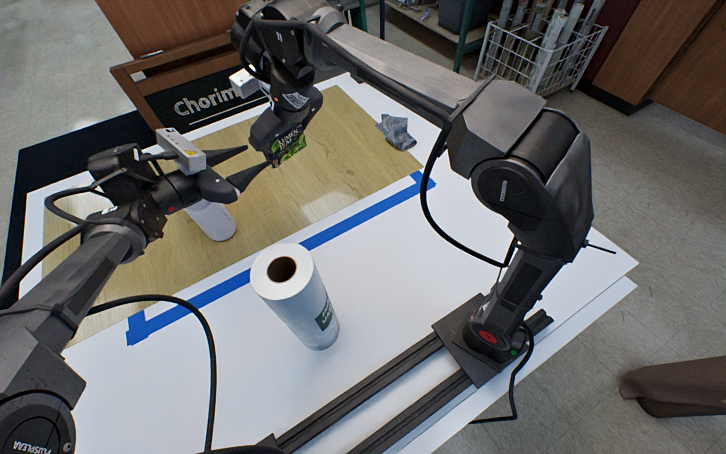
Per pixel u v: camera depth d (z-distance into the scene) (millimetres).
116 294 695
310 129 993
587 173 255
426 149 907
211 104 1269
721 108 1831
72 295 221
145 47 1079
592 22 2025
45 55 3423
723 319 1396
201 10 1087
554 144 233
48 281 254
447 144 268
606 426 1198
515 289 349
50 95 2914
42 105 2820
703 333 1368
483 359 534
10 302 1666
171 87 1157
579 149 242
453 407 531
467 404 534
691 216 1717
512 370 560
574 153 239
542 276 305
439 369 566
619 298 623
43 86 3022
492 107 240
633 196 1820
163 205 435
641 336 1376
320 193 832
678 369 1046
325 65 316
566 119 250
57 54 3418
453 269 680
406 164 875
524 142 233
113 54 3331
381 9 1436
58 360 194
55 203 872
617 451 1152
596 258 674
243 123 1034
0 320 214
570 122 250
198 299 676
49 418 176
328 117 1024
